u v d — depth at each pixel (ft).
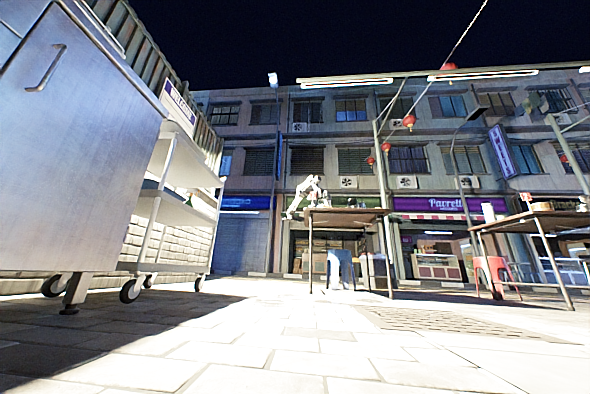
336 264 7.639
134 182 2.692
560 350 1.792
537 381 1.189
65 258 1.938
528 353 1.669
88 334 1.592
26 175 1.666
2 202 1.537
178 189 6.855
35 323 1.784
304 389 0.992
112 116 2.384
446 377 1.181
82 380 0.974
